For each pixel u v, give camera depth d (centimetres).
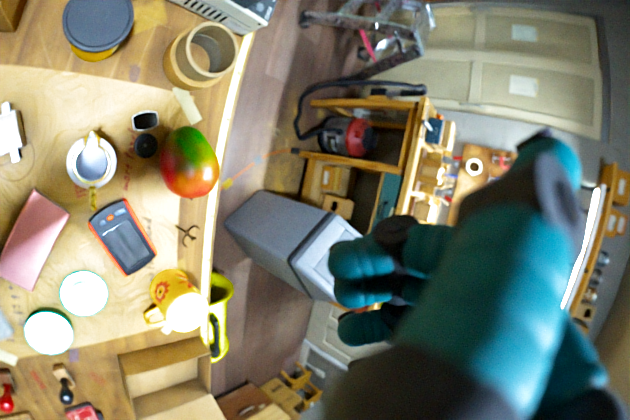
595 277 96.6
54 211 23.7
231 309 167.9
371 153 211.1
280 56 141.0
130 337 37.8
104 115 27.1
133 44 26.5
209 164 36.6
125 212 32.7
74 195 26.4
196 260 47.5
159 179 37.5
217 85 40.6
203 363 50.0
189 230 43.9
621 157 92.3
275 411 168.8
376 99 141.8
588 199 110.1
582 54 102.6
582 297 100.9
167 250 41.8
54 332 23.9
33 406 19.3
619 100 87.6
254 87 135.0
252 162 151.1
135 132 31.9
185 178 34.1
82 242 28.7
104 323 33.1
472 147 157.9
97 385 31.7
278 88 148.6
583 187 111.6
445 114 170.8
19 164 18.4
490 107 150.9
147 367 36.2
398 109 137.8
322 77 175.6
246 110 136.2
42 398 21.3
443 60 169.7
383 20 121.1
